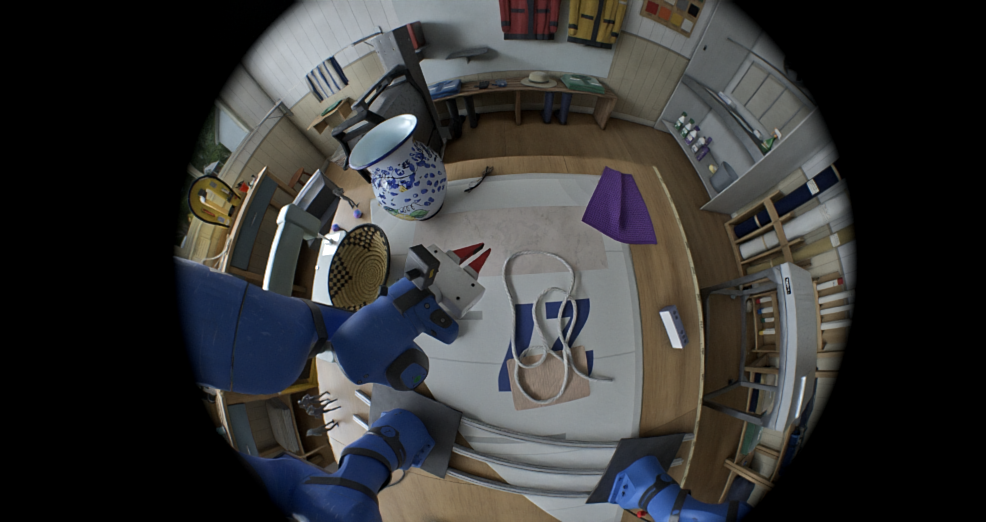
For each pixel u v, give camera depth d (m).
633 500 0.191
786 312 0.290
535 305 0.474
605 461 0.330
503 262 0.517
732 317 0.958
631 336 0.447
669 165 1.430
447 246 0.535
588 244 0.526
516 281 0.503
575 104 1.559
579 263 0.511
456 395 0.417
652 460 0.275
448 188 0.598
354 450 0.164
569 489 0.301
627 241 0.524
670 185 1.346
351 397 0.394
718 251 1.143
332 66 0.484
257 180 0.515
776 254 0.697
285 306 0.096
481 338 0.462
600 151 1.446
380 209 0.591
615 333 0.453
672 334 0.416
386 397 0.384
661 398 0.380
